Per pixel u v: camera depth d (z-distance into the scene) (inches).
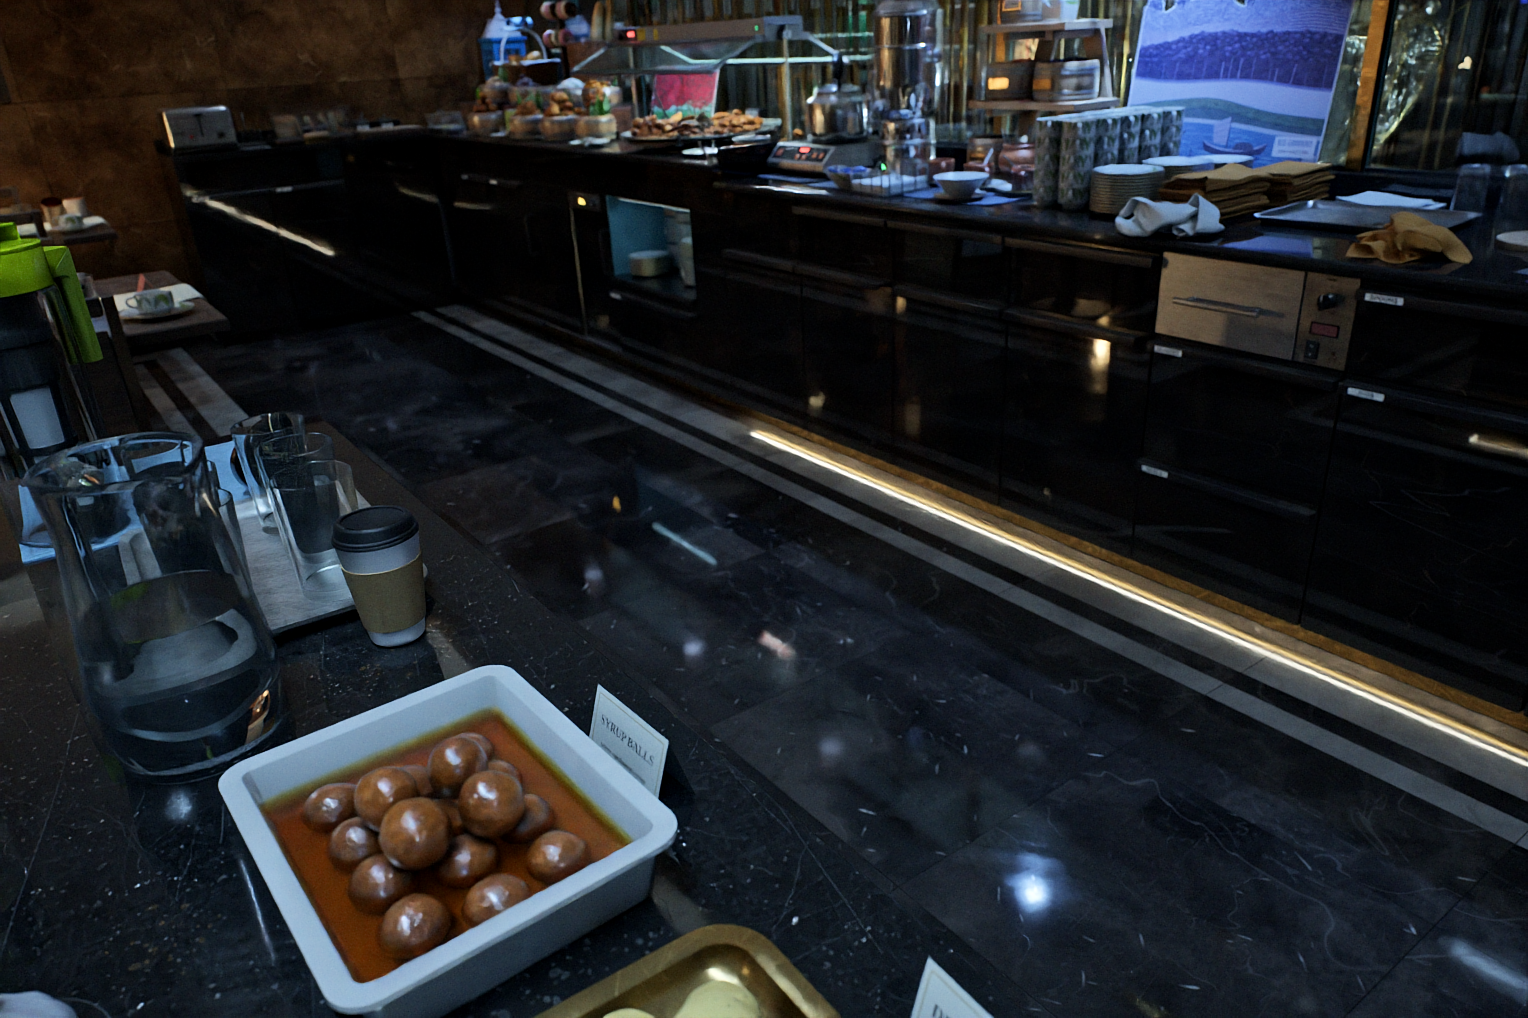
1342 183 109.43
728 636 102.87
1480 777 79.12
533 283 207.74
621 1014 19.03
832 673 96.08
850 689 93.61
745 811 26.11
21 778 28.73
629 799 23.69
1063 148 108.93
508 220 208.86
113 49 203.24
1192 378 96.39
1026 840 75.33
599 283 187.11
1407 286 79.55
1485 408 77.61
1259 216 97.36
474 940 20.16
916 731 87.58
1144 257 95.63
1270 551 94.98
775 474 140.07
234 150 207.33
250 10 214.44
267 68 219.33
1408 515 84.27
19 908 24.26
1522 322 73.14
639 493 136.39
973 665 96.18
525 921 20.58
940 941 22.13
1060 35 121.97
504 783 23.51
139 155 210.90
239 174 207.55
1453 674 84.95
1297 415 89.35
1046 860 73.45
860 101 142.17
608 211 175.62
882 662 97.35
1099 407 105.73
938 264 118.03
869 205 122.74
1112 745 84.68
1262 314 89.32
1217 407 95.18
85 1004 21.68
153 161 212.59
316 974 19.59
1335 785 79.08
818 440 149.21
